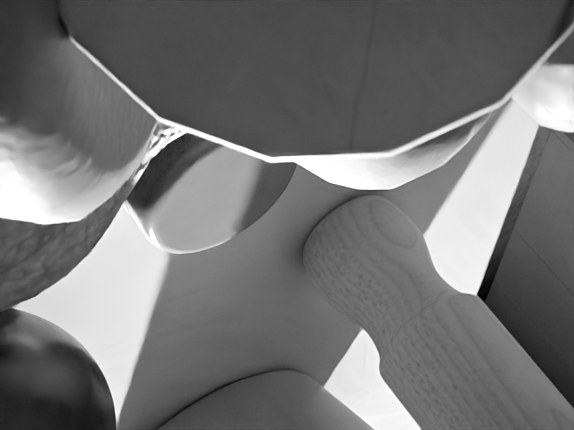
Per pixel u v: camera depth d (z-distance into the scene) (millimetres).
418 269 365
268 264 377
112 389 378
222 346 398
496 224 449
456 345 346
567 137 2391
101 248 322
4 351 273
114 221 316
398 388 355
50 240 235
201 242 298
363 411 508
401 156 75
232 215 297
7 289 236
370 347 465
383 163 75
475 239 448
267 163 289
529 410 335
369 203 374
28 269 236
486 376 340
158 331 368
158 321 364
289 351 428
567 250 2531
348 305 369
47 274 239
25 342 279
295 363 438
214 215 292
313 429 406
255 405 411
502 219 449
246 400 412
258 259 371
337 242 368
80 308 336
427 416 348
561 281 2592
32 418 273
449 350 345
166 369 388
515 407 335
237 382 418
